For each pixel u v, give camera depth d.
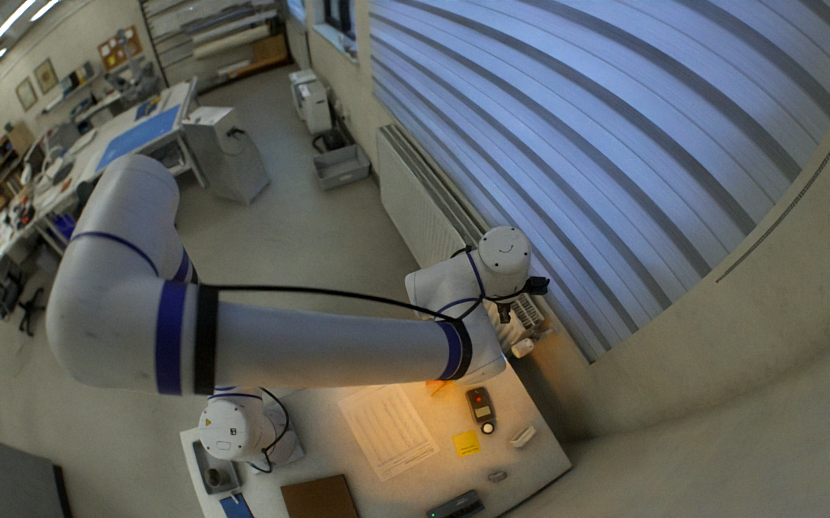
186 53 3.480
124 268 0.225
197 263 2.086
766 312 0.345
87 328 0.170
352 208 2.422
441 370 0.460
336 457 0.840
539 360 1.247
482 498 0.781
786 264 0.290
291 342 0.321
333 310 1.936
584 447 0.978
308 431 0.879
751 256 0.362
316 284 2.035
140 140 1.866
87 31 1.918
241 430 0.605
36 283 1.809
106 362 0.183
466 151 1.270
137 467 1.191
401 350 0.410
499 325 1.199
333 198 2.481
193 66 3.736
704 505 0.234
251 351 0.290
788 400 0.238
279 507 0.726
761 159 0.289
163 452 1.299
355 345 0.370
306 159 2.772
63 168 1.732
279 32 4.002
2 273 1.344
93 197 0.229
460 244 1.257
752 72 0.282
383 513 0.748
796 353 0.276
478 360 0.504
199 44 3.499
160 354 0.218
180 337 0.234
